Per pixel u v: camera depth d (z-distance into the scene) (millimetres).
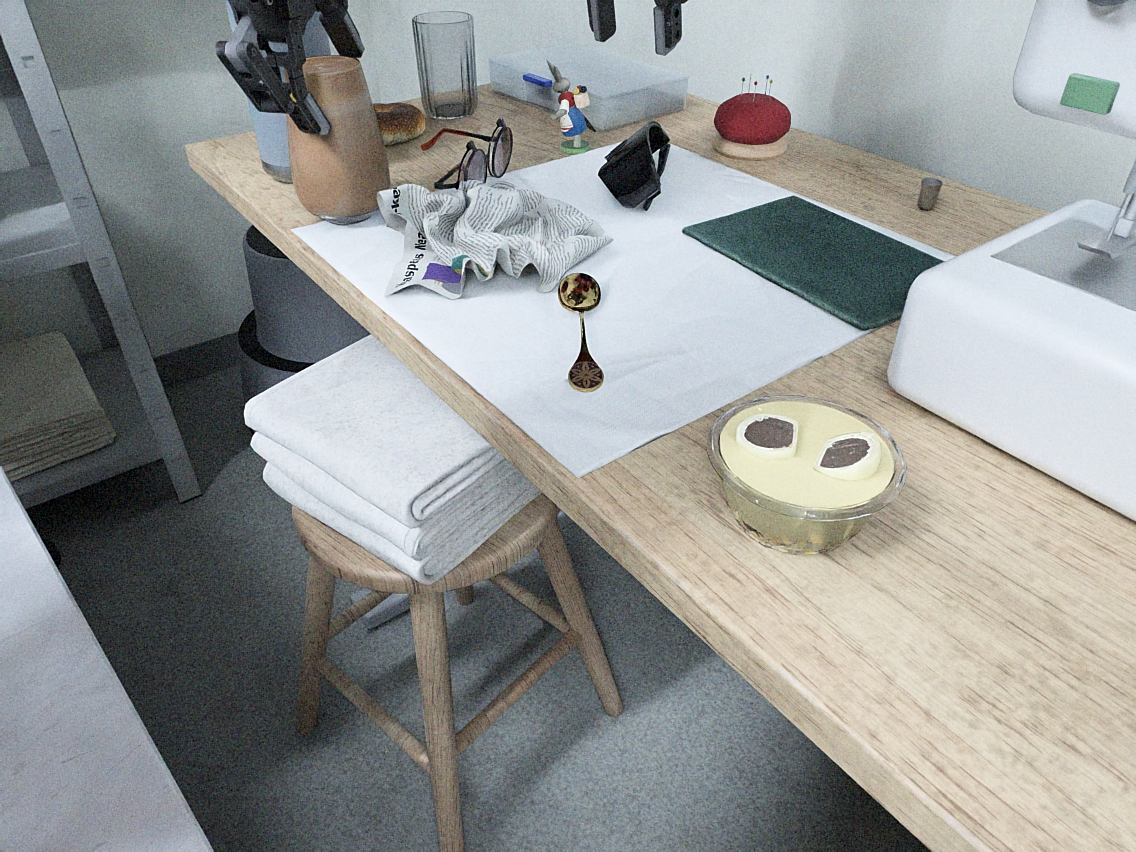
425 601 829
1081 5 375
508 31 1342
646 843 1035
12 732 347
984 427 449
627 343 551
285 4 559
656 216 716
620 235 685
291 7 562
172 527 1487
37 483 1372
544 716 1178
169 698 1206
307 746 1144
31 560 424
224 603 1347
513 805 1075
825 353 541
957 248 665
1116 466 399
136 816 318
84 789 326
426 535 746
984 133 788
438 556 776
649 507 427
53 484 1377
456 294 603
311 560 956
